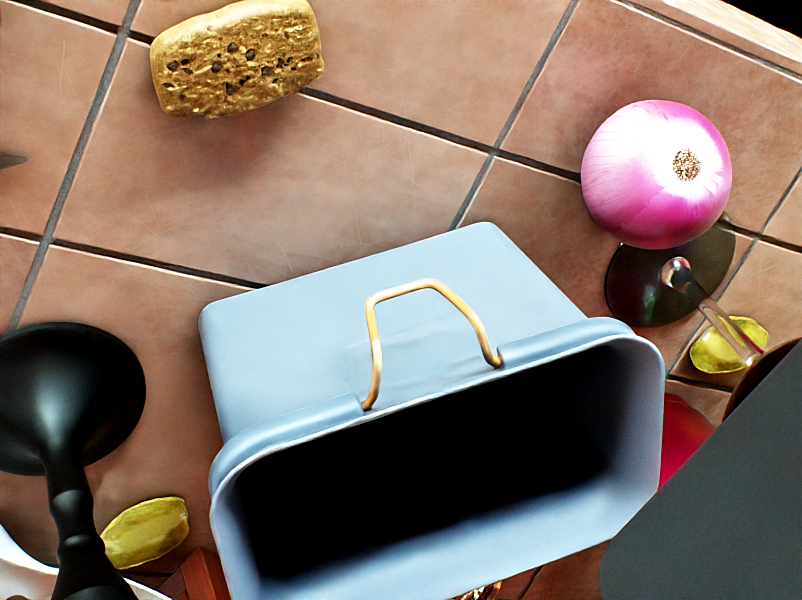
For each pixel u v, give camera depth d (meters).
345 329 0.575
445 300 0.586
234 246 0.596
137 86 0.531
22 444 0.585
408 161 0.604
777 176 0.701
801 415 0.087
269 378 0.548
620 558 0.099
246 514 0.596
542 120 0.619
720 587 0.087
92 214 0.559
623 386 0.564
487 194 0.633
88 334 0.588
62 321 0.586
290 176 0.585
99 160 0.544
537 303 0.571
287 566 0.585
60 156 0.537
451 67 0.582
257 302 0.600
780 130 0.681
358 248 0.624
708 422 0.757
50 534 0.660
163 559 0.702
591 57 0.607
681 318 0.741
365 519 0.601
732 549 0.087
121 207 0.562
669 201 0.587
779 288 0.757
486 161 0.623
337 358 0.556
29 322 0.580
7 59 0.504
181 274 0.595
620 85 0.624
